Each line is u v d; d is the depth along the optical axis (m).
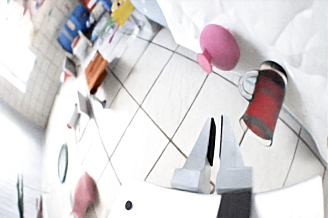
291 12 0.059
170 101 0.358
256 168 0.195
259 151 0.204
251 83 0.215
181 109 0.333
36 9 0.688
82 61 1.016
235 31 0.161
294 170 0.136
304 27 0.051
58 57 1.309
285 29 0.080
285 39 0.088
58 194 0.534
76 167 0.490
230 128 0.077
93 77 0.520
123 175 0.346
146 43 0.522
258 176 0.187
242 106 0.256
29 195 0.512
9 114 0.640
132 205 0.061
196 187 0.061
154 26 0.512
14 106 0.781
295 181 0.125
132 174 0.333
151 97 0.397
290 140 0.164
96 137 0.472
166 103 0.362
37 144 1.083
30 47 0.838
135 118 0.399
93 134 0.491
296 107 0.123
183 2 0.199
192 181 0.065
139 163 0.335
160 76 0.410
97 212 0.339
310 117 0.093
